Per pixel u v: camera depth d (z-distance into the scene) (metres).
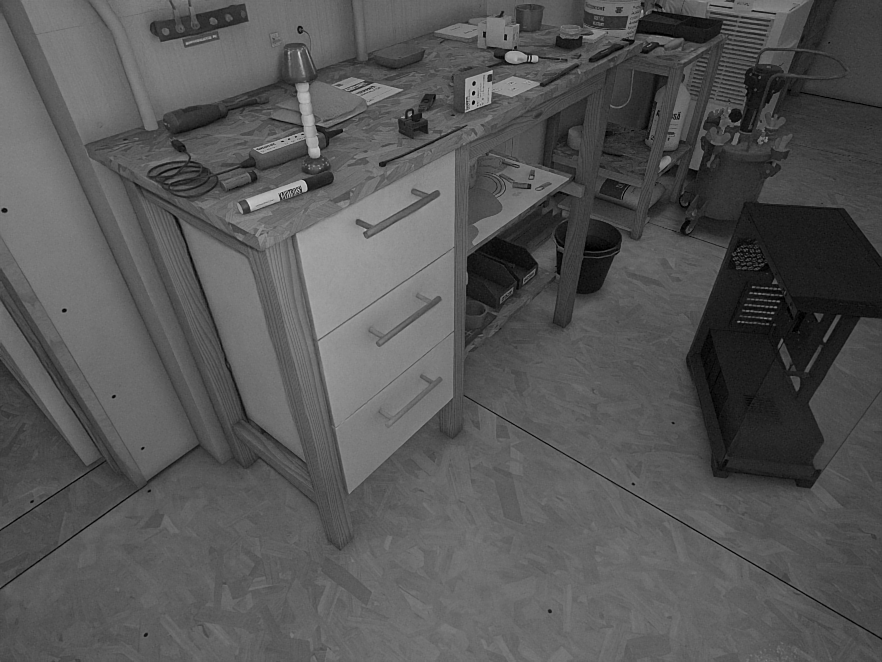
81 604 1.210
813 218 1.342
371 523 1.346
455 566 1.264
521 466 1.462
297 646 1.143
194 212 0.778
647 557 1.275
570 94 1.256
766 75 1.933
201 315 1.161
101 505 1.390
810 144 2.940
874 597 1.203
